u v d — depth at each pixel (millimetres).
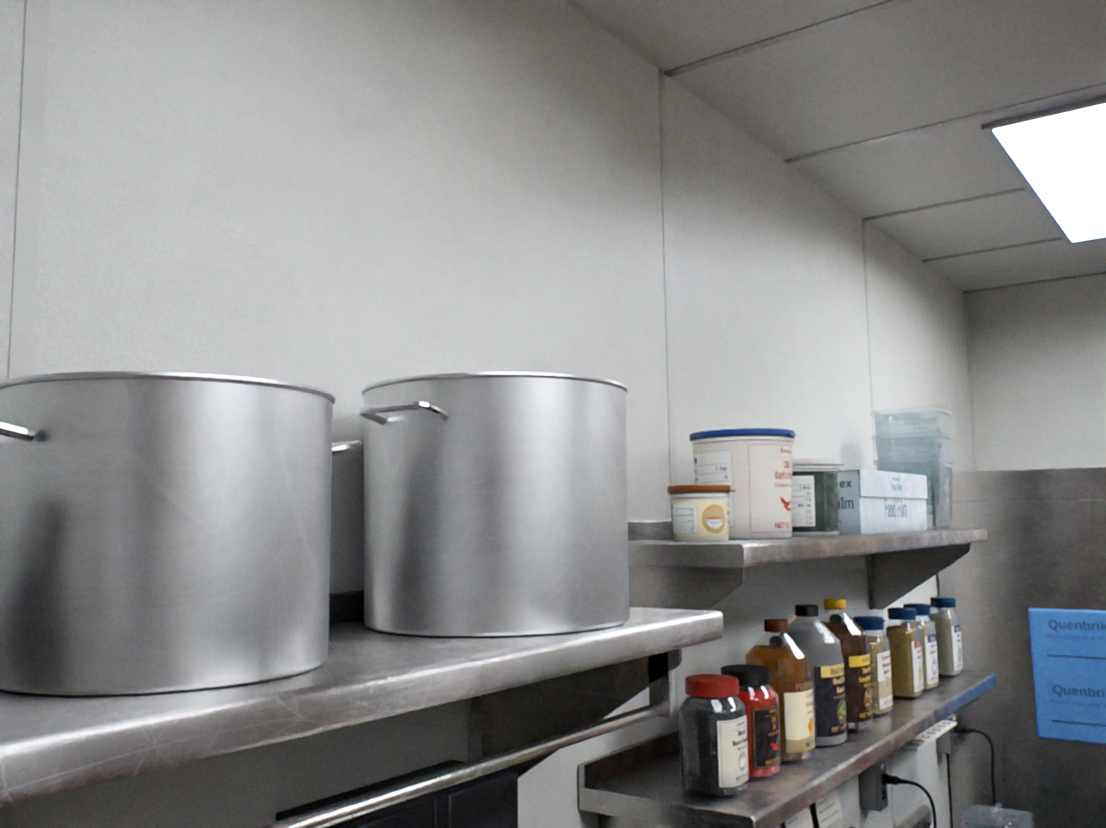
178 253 1043
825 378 2591
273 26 1171
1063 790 3024
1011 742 3120
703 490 1548
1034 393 3804
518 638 979
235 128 1115
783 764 1667
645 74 1914
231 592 710
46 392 702
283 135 1171
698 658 1906
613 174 1786
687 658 1871
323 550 803
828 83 2038
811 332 2534
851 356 2773
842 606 1978
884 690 2072
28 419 707
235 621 710
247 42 1138
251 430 731
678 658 1199
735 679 1523
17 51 920
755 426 2206
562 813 1514
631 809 1489
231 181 1105
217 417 715
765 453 1693
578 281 1665
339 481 1200
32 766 543
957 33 1835
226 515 713
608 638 1020
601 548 1049
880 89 2070
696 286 2022
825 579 2480
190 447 704
